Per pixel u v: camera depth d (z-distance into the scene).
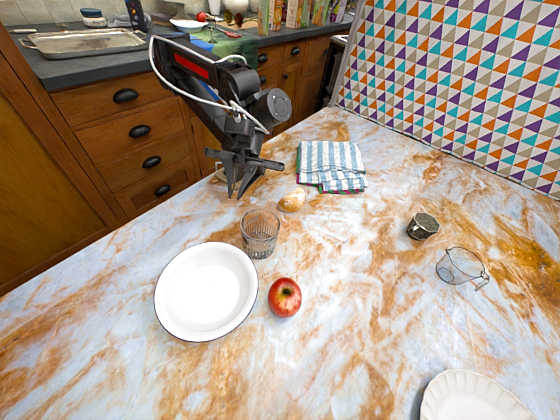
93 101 0.852
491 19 0.651
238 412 0.334
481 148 0.821
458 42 0.713
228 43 1.140
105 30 1.021
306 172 0.679
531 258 0.585
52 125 0.802
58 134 0.835
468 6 0.659
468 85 0.753
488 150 0.816
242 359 0.377
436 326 0.446
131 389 0.338
